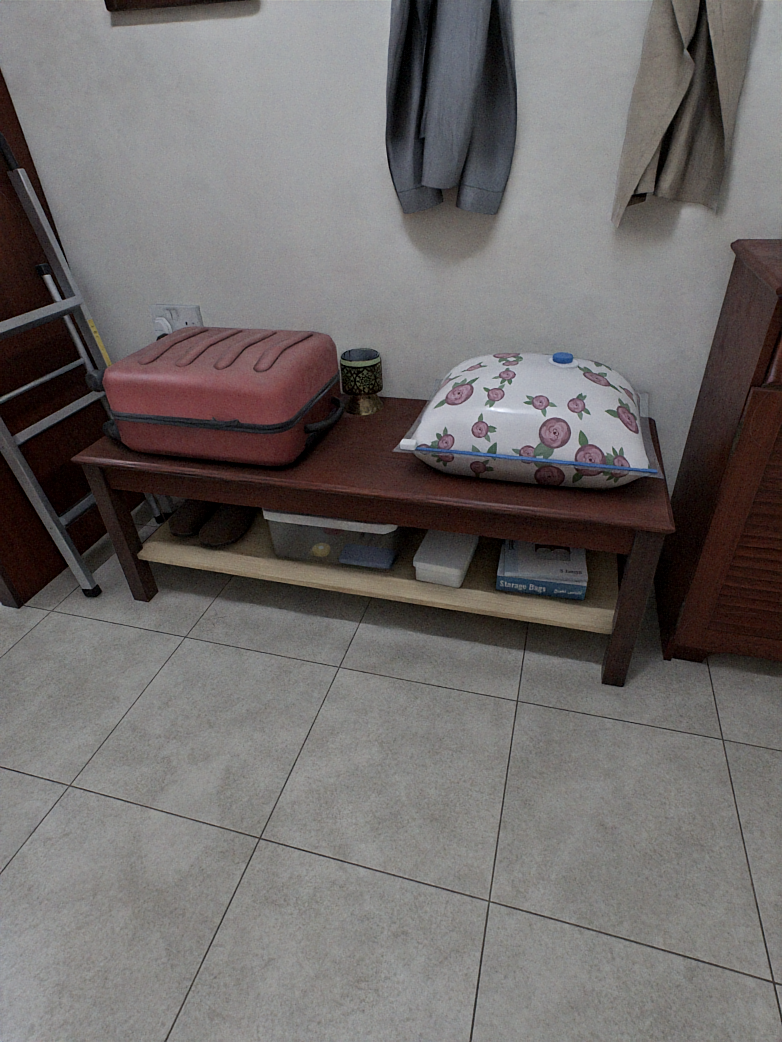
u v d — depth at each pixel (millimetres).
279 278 1525
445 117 1132
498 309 1423
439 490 1199
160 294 1642
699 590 1248
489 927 955
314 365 1309
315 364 1314
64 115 1440
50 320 1558
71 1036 863
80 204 1557
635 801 1120
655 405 1450
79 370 1742
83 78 1382
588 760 1196
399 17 1069
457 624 1532
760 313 1007
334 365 1421
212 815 1128
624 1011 862
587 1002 871
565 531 1164
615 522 1097
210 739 1269
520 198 1279
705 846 1048
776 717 1262
